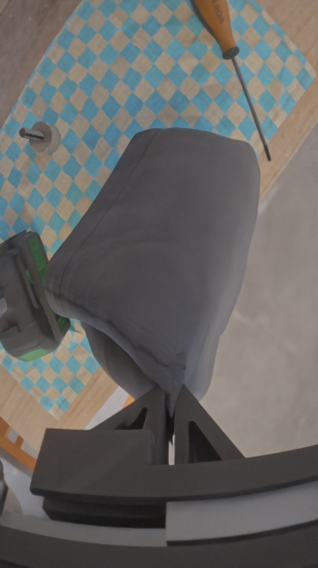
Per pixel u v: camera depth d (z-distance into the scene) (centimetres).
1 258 26.1
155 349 12.4
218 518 5.9
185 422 10.6
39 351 29.5
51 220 32.3
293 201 114.0
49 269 19.1
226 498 6.2
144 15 27.5
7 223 32.4
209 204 18.1
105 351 19.4
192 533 5.7
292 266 119.5
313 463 6.1
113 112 29.8
